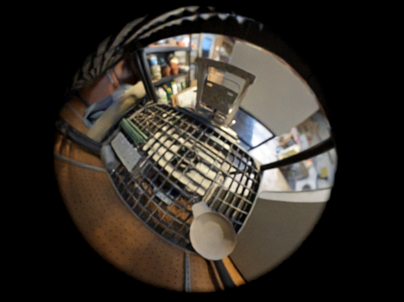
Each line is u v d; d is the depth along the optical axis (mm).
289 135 1151
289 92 259
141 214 209
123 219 131
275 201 205
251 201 262
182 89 1154
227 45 1122
